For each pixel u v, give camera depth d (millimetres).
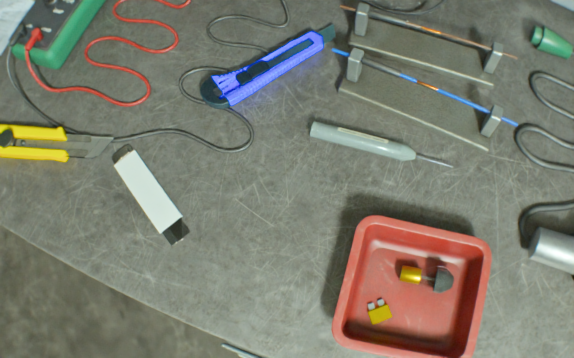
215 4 559
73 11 524
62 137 490
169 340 1272
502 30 522
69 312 1314
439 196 452
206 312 426
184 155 486
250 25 542
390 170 465
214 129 495
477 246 397
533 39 492
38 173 491
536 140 466
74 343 1277
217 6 557
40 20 523
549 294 405
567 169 445
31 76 543
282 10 548
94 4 549
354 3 546
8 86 542
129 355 1259
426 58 497
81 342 1278
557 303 400
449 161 465
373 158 471
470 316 379
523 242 427
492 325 401
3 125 504
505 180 453
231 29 542
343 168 470
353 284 404
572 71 496
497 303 408
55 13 524
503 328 398
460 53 498
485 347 393
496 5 537
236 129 493
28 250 1395
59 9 526
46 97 528
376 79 491
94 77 532
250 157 480
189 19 553
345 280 395
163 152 489
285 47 512
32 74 511
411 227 408
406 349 375
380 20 534
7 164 499
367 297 418
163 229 454
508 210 441
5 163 499
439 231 404
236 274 438
